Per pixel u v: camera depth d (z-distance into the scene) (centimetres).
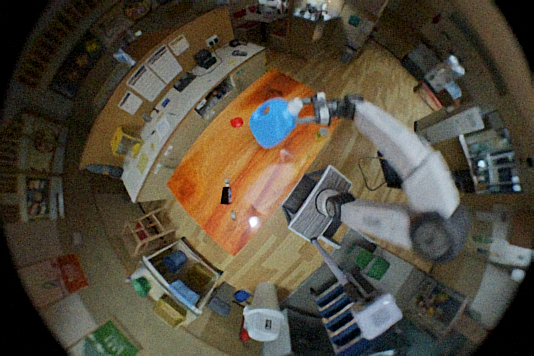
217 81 80.6
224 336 56.2
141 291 44.0
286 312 101.0
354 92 179.6
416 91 180.7
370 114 23.7
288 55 196.3
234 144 84.7
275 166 81.8
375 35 216.7
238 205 77.7
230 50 88.8
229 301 97.0
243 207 77.5
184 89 80.8
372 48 222.6
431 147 137.5
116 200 102.1
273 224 145.1
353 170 155.2
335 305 75.8
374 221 25.0
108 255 44.2
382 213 22.3
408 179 15.2
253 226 75.3
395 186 98.7
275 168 81.6
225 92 117.0
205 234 142.3
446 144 98.8
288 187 79.5
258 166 82.0
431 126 116.5
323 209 57.1
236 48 89.2
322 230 66.2
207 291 110.7
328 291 100.3
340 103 31.1
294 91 92.3
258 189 79.4
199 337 41.8
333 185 70.8
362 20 103.0
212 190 79.5
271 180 80.3
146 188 75.2
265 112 88.8
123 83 39.6
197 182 80.4
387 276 74.7
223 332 61.1
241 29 176.7
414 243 11.1
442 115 88.8
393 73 201.7
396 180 104.6
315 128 86.3
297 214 68.4
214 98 121.3
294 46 169.8
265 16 137.3
